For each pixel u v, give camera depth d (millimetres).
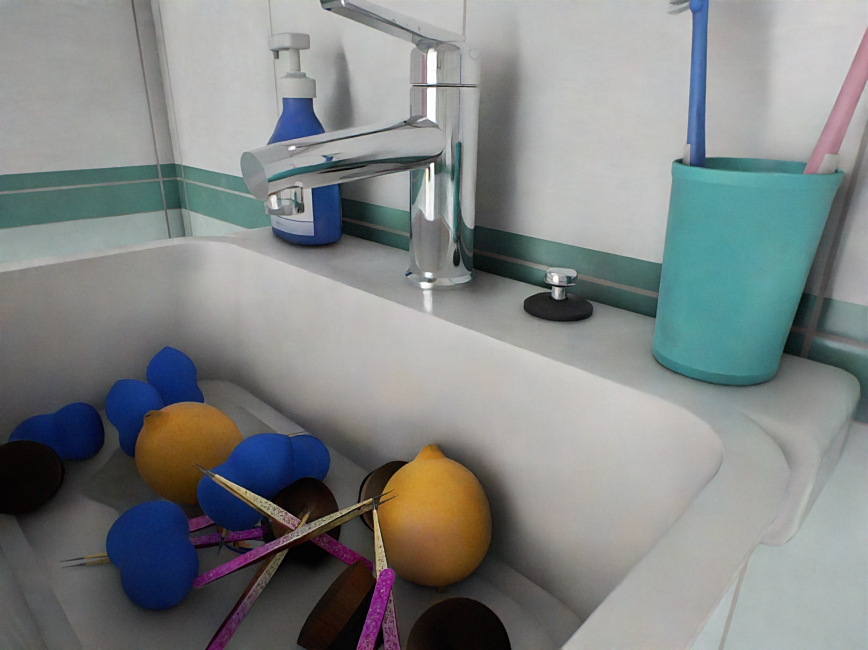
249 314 494
